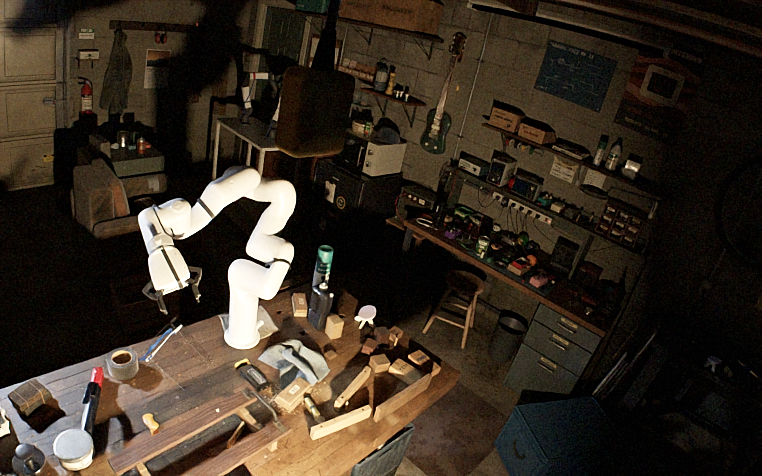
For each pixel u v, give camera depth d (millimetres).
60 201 3532
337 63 4079
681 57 2236
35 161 3759
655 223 2552
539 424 2143
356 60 3944
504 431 2277
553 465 1935
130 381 1211
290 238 4093
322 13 3693
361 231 3663
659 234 2546
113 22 3772
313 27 4229
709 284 2335
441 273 3786
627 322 2782
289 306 1746
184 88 4643
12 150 3536
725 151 2183
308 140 365
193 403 1207
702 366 2036
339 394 1381
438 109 3387
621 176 2516
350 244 3631
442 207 2926
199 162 5315
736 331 2287
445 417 2497
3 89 3250
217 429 1149
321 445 1185
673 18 1215
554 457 1951
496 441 2361
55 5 3280
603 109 2637
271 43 4806
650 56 2359
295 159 3886
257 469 1065
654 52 1866
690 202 2380
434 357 1645
